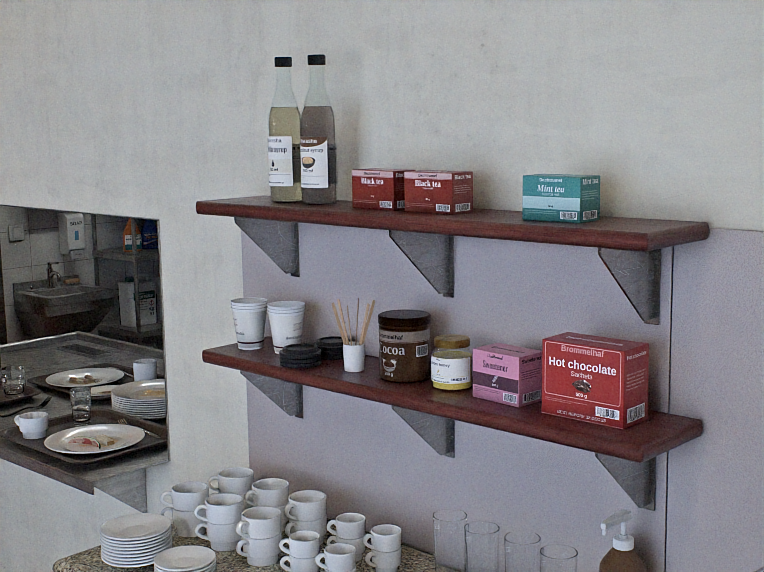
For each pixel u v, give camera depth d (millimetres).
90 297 5980
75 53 3021
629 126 1885
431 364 2075
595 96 1923
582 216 1813
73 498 3333
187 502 2403
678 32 1803
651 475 1923
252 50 2523
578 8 1925
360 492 2444
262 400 2639
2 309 5999
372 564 2198
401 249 2076
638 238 1660
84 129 3039
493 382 1971
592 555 2036
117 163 2951
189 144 2727
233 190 2633
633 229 1705
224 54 2592
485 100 2087
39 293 6044
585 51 1926
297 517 2341
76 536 3349
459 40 2112
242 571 2240
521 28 2011
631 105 1877
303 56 2411
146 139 2848
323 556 2104
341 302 2409
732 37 1742
